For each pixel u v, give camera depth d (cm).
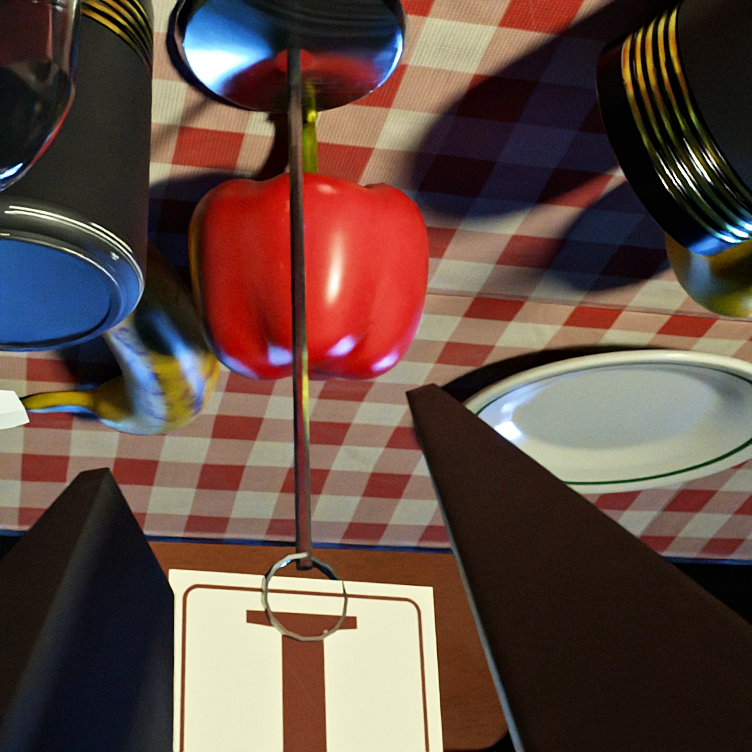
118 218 35.9
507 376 65.6
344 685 34.0
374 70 43.5
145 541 7.2
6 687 5.5
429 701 34.6
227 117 46.6
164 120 46.5
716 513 81.7
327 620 34.6
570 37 43.7
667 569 5.1
